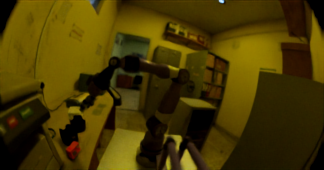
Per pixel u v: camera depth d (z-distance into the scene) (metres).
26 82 0.065
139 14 2.179
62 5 0.293
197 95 2.154
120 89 4.969
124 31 2.171
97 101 0.887
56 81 0.560
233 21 1.778
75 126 0.358
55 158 0.125
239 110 1.845
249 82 1.676
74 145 0.245
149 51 2.480
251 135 0.435
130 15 2.112
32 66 0.225
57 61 0.527
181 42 2.706
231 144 1.550
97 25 1.182
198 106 1.141
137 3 1.971
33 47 0.192
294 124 0.149
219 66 2.146
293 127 0.150
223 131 2.143
